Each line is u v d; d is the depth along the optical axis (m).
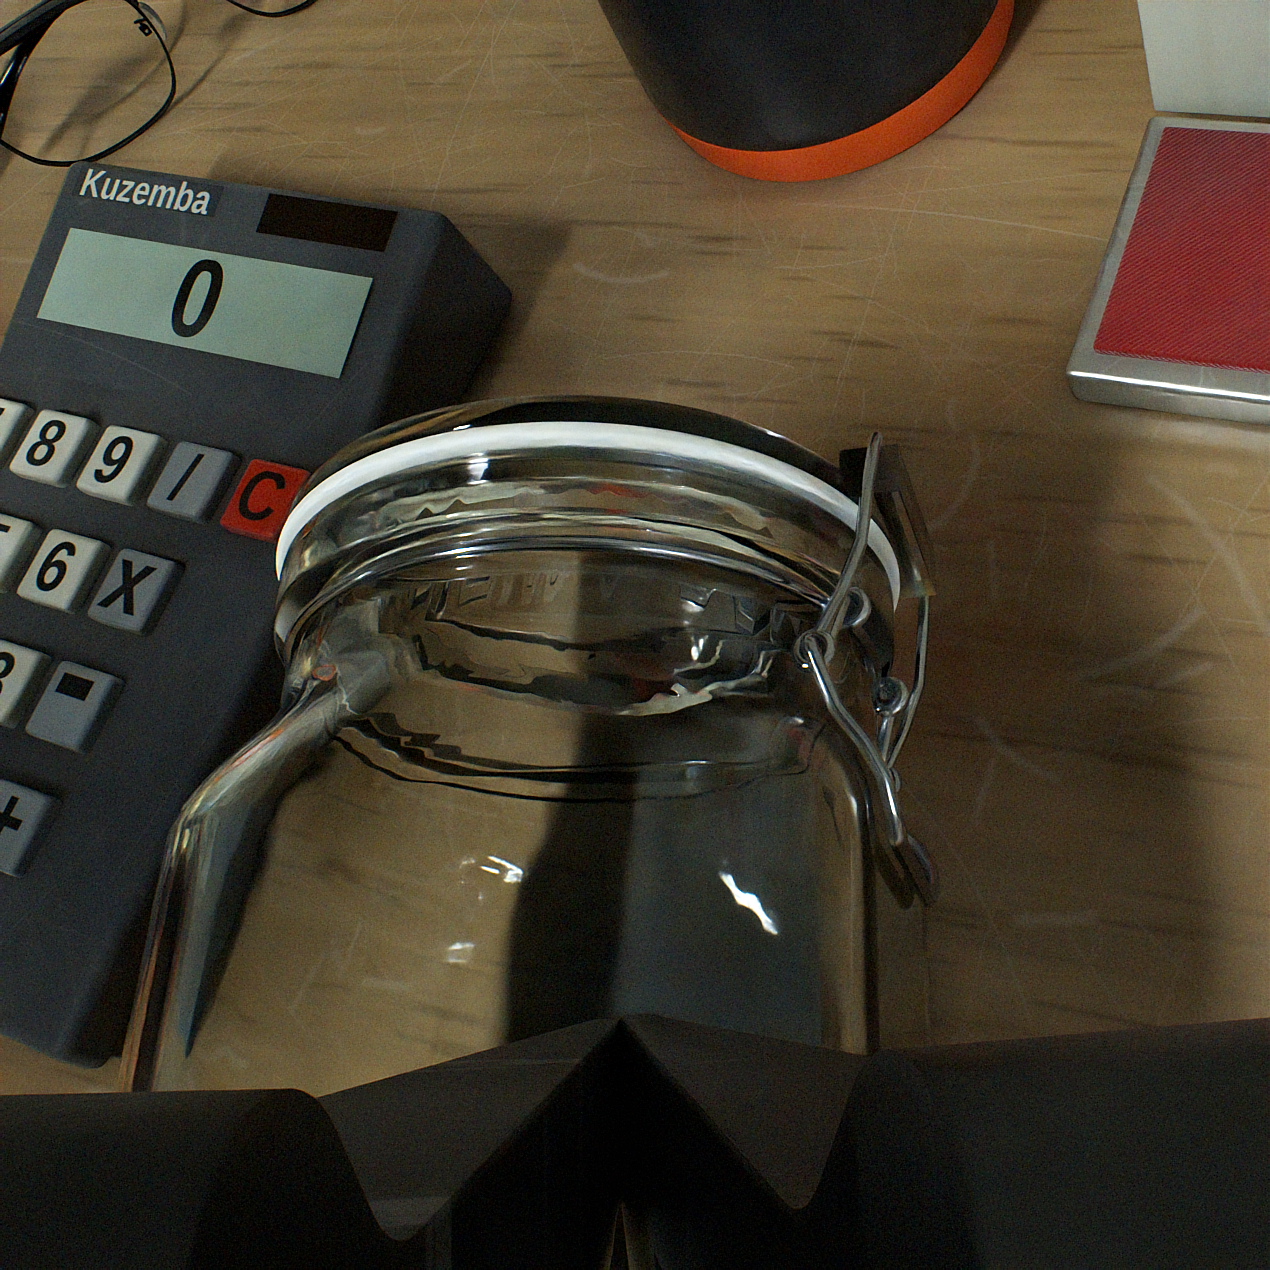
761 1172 0.058
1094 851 0.312
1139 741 0.320
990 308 0.380
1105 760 0.320
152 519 0.394
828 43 0.378
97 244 0.432
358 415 0.387
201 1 0.529
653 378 0.399
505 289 0.419
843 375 0.383
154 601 0.378
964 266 0.388
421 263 0.393
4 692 0.379
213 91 0.505
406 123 0.471
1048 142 0.399
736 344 0.397
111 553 0.393
